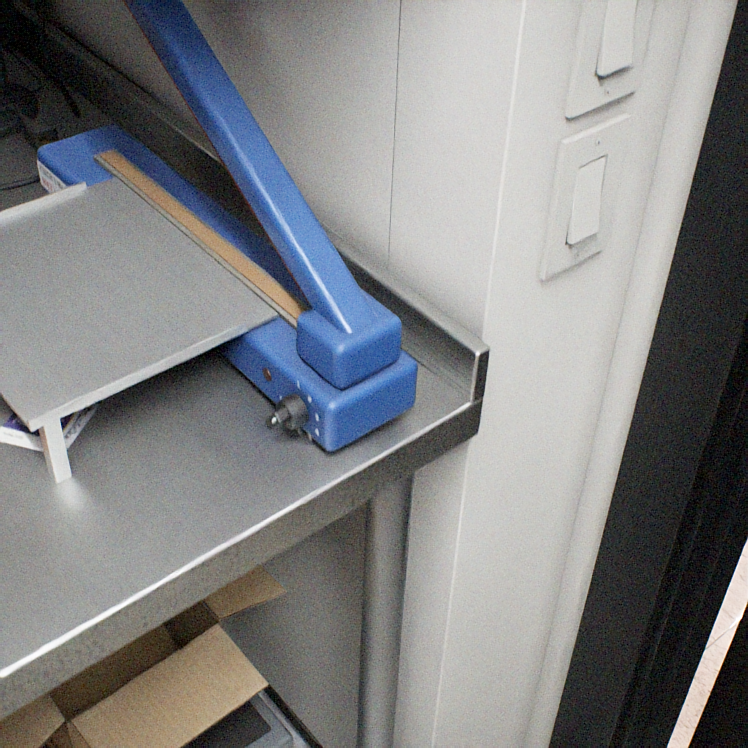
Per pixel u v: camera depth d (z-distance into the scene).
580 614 1.208
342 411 0.759
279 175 0.770
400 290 0.862
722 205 0.813
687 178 0.851
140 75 1.113
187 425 0.812
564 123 0.760
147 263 0.857
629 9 0.729
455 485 0.956
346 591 1.230
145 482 0.768
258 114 0.963
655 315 0.937
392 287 0.864
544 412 0.969
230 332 0.791
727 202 0.809
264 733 1.127
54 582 0.701
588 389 1.003
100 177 0.959
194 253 0.869
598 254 0.885
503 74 0.706
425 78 0.768
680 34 0.796
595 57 0.733
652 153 0.858
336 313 0.748
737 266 0.825
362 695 1.104
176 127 1.043
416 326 0.855
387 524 0.924
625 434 1.029
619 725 1.221
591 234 0.838
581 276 0.886
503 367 0.881
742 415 0.921
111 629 0.693
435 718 1.182
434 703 1.168
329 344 0.742
